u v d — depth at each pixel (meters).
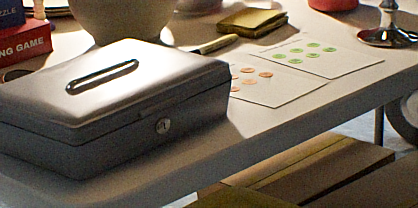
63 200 1.093
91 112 1.115
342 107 1.309
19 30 1.488
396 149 2.713
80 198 1.095
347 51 1.460
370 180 2.163
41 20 1.616
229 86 1.254
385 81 1.360
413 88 1.408
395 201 2.070
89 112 1.115
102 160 1.137
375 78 1.363
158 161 1.168
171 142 1.213
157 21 1.488
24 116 1.140
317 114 1.278
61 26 1.642
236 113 1.281
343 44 1.492
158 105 1.165
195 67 1.222
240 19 1.558
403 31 1.495
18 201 1.145
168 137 1.207
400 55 1.438
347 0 1.620
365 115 2.931
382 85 1.354
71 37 1.588
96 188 1.114
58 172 1.147
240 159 1.206
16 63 1.492
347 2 1.622
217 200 1.931
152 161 1.168
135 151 1.173
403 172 2.186
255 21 1.547
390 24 1.487
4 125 1.171
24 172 1.160
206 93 1.225
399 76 1.377
